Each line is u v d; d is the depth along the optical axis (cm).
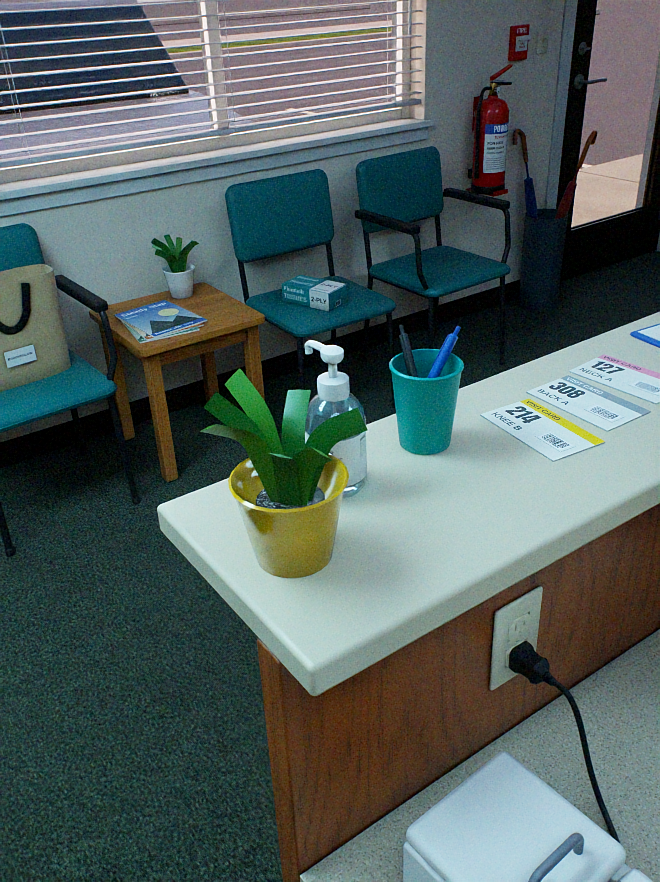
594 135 374.0
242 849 169.0
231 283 327.9
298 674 67.6
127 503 278.9
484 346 379.7
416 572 74.9
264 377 354.9
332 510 71.9
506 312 414.5
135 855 168.9
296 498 73.0
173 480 289.6
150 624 227.2
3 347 247.7
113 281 299.2
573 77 392.7
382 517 82.4
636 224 465.3
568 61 384.9
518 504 83.5
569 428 96.0
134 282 304.0
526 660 89.8
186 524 82.7
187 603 234.0
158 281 309.4
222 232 316.9
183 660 214.9
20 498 284.1
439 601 71.9
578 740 97.9
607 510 82.6
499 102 352.8
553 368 110.4
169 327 271.7
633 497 84.6
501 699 95.7
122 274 300.1
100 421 317.5
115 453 308.1
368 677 78.9
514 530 79.8
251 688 205.8
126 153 293.7
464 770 94.9
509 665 91.7
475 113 358.6
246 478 75.6
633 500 84.6
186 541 81.1
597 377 107.2
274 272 337.7
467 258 346.4
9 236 262.5
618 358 112.3
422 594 72.3
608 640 106.0
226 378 343.6
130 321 277.5
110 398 259.6
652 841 86.8
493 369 358.3
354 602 71.7
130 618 229.6
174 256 291.5
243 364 346.6
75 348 300.8
